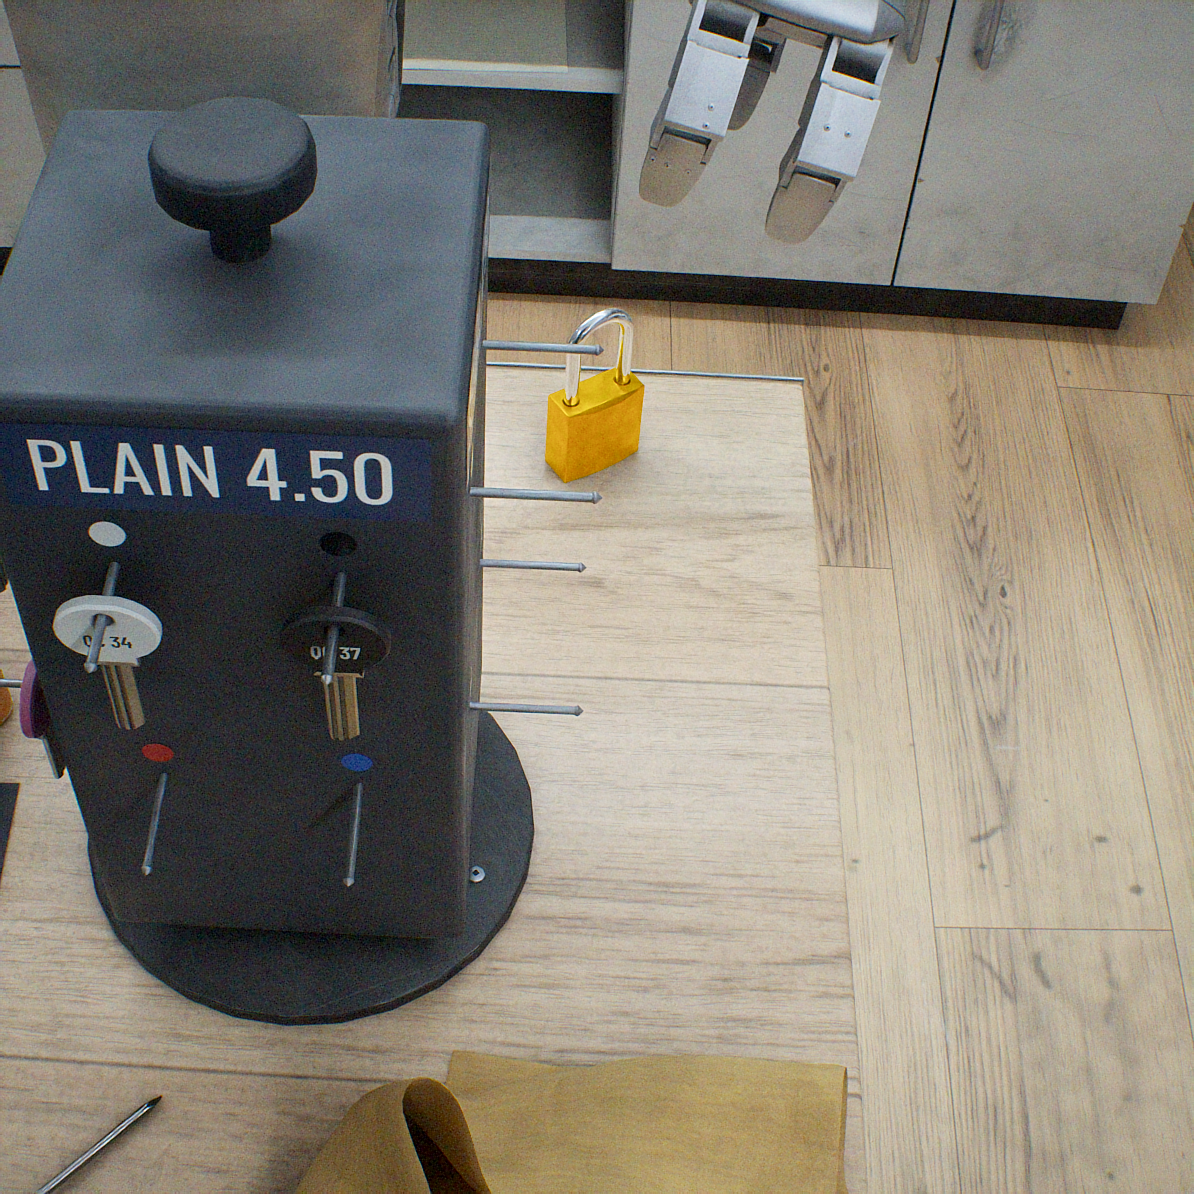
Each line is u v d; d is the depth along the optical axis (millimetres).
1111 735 1870
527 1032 627
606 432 789
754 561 777
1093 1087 1604
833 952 655
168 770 539
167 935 634
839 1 696
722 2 697
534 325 2233
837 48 709
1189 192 2061
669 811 691
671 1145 554
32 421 423
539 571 766
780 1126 557
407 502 444
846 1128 609
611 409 779
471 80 1996
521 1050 622
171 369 428
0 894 648
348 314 444
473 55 2013
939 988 1665
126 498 444
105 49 853
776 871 676
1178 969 1689
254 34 845
